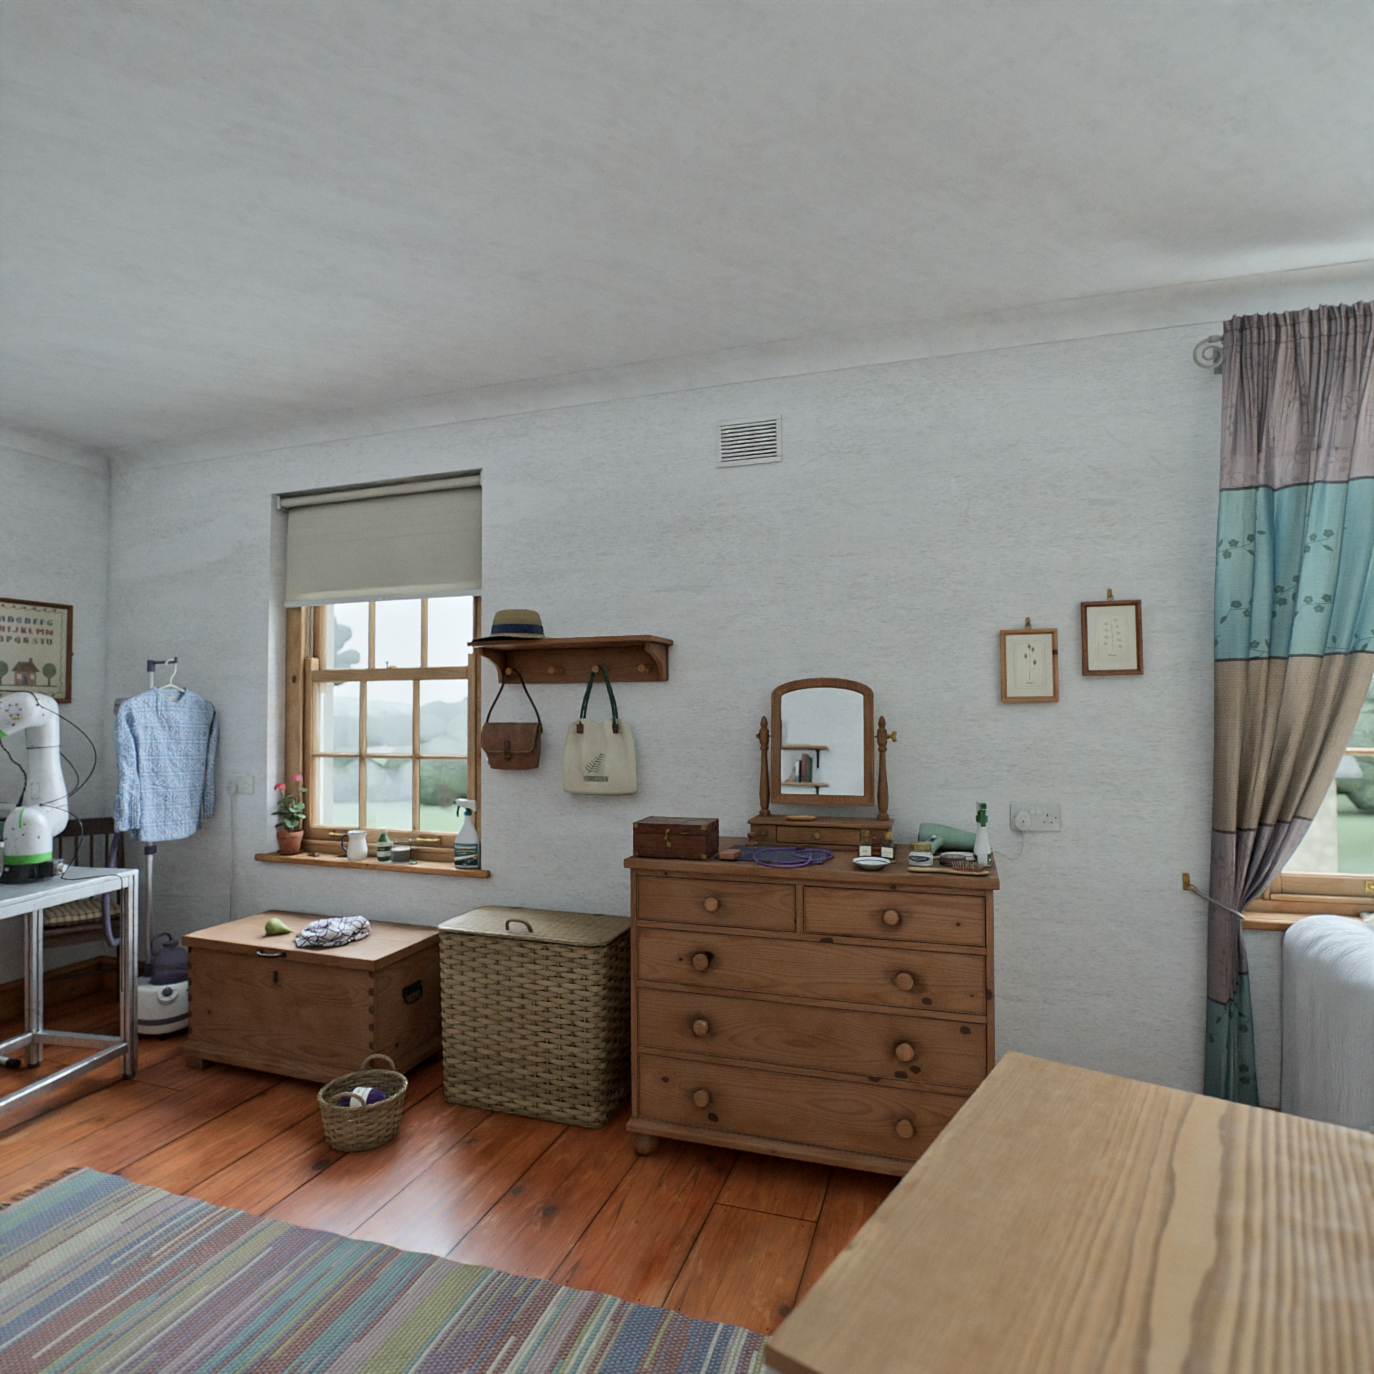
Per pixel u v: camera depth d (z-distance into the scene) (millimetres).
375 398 3232
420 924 3247
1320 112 1648
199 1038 2979
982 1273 789
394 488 3385
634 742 2974
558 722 3076
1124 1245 825
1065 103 1642
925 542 2665
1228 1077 2252
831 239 2147
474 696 3298
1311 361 2228
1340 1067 1908
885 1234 852
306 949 2835
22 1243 1952
